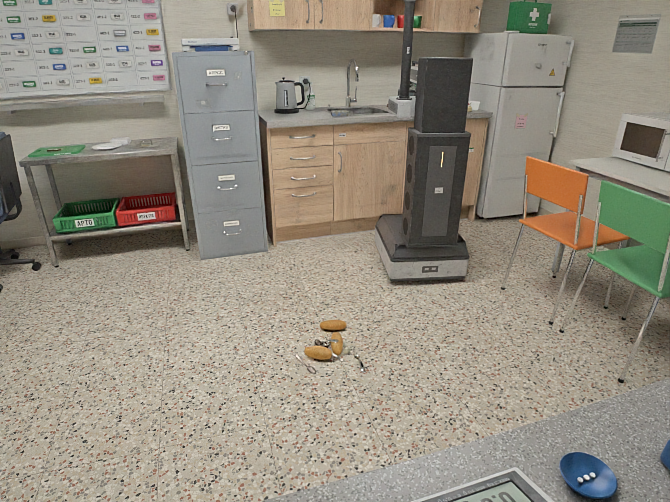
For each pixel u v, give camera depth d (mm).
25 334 2169
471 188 3445
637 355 2011
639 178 2146
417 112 2290
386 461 1507
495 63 3153
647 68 2636
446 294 2537
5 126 2794
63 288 2598
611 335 2159
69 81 2791
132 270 2813
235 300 2481
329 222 3264
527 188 2287
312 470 1475
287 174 2940
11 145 2620
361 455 1531
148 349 2073
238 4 2917
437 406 1742
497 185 3437
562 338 2143
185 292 2561
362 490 452
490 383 1859
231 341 2134
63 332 2190
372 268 2837
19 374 1895
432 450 1547
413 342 2126
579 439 508
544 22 3109
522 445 502
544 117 3300
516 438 512
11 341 2114
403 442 1581
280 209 3032
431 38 3418
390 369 1948
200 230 2859
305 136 2867
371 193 3194
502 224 3538
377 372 1930
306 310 2387
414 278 2608
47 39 2655
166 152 2748
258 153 2761
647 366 1938
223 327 2241
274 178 2924
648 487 446
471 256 2997
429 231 2464
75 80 2800
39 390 1807
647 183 2066
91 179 3103
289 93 3000
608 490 437
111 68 2836
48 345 2090
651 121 2280
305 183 3006
